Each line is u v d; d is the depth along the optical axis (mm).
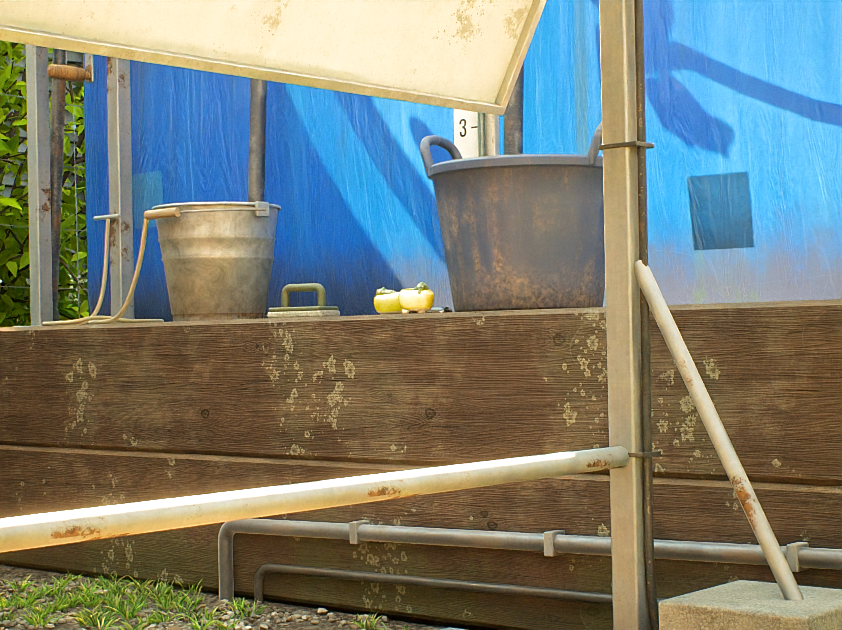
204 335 2909
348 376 2672
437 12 1966
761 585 2010
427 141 2698
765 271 2673
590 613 2348
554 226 2508
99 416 3113
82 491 3146
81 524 1379
